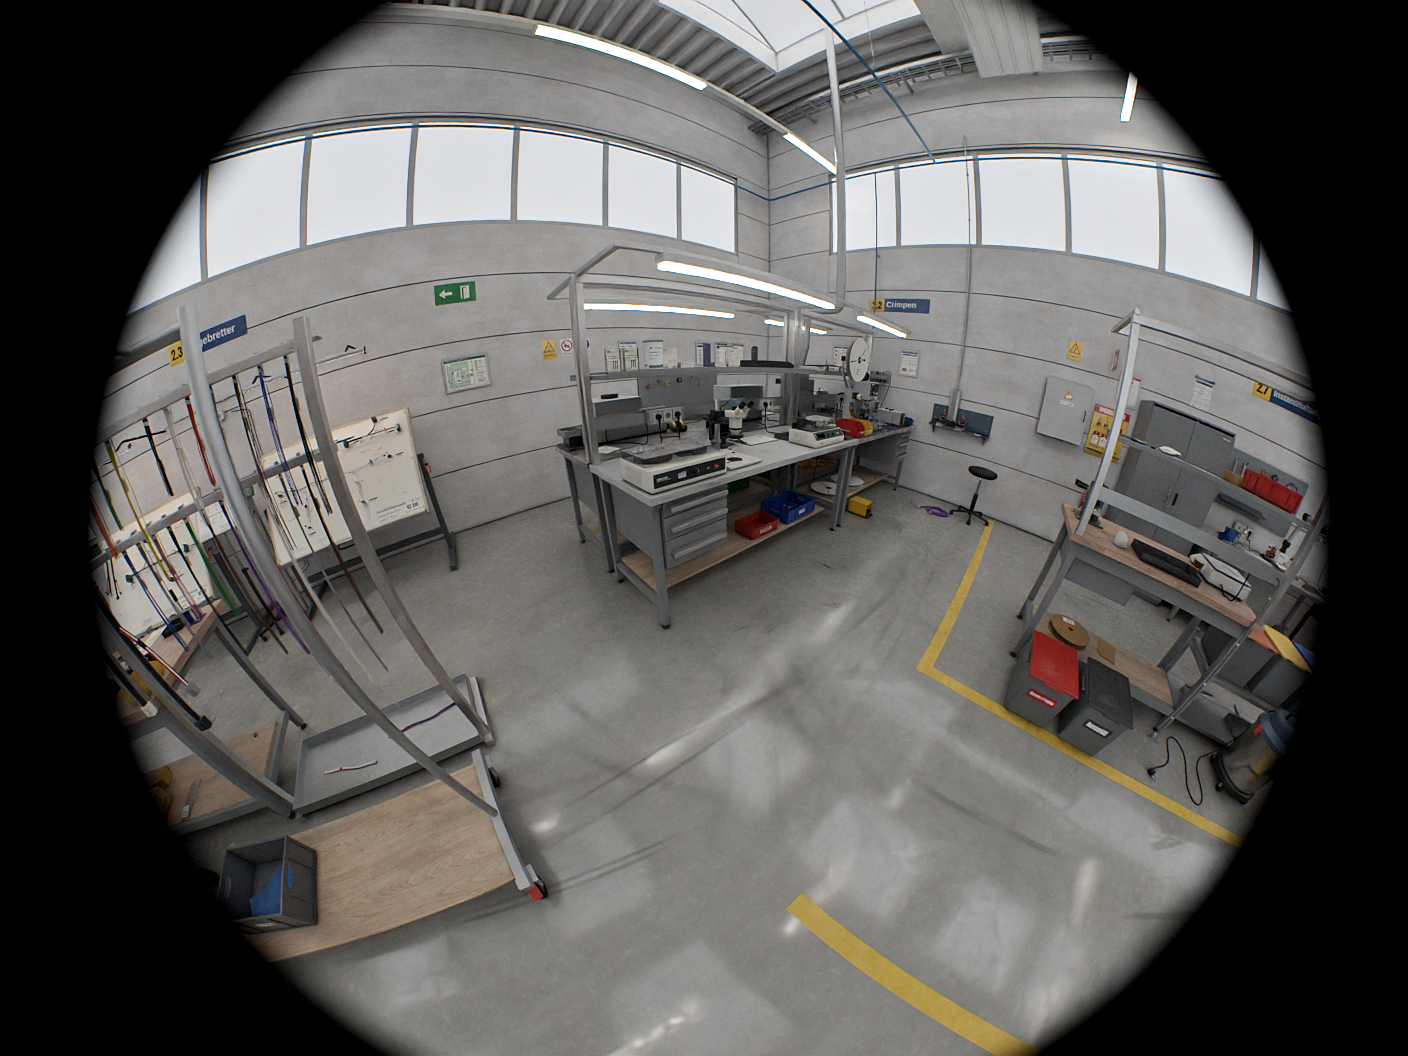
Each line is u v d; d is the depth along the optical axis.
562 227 2.449
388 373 2.032
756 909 0.677
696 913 0.671
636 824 0.954
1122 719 0.697
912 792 0.979
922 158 2.044
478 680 1.485
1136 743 0.730
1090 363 1.816
